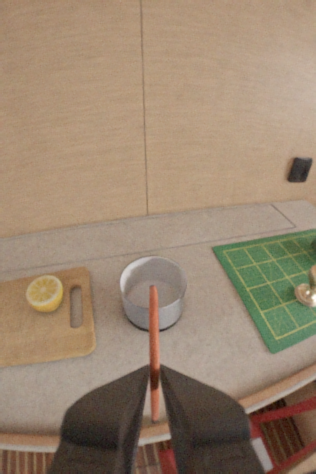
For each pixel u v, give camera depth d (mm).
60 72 286
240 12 249
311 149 478
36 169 391
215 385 224
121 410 56
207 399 62
